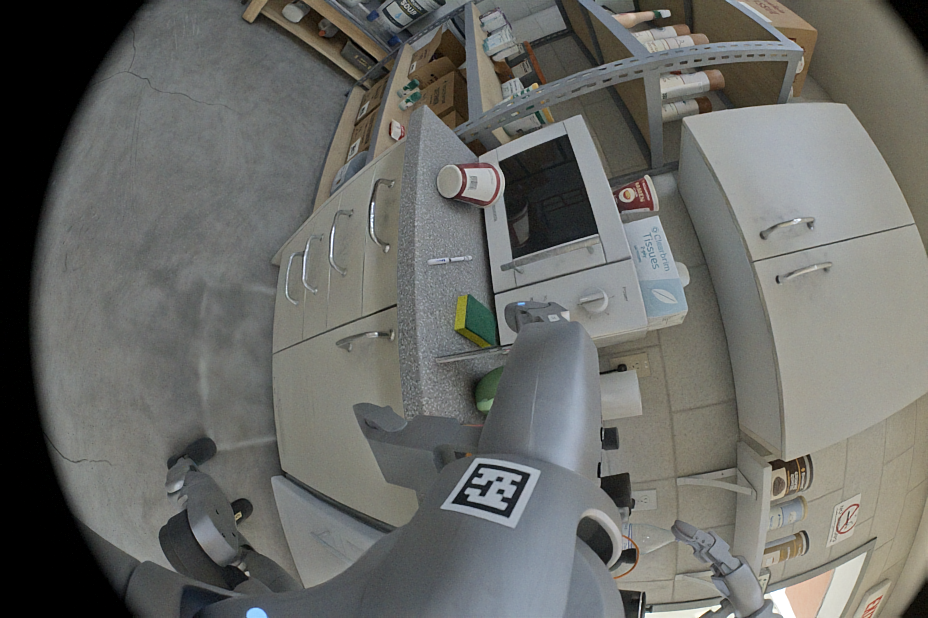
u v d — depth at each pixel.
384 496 0.380
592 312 0.422
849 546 0.261
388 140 0.848
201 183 0.526
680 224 0.755
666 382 0.716
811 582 0.546
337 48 1.014
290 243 0.732
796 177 0.361
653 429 0.709
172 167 0.393
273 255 0.840
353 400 0.440
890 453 0.276
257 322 0.751
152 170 0.312
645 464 0.699
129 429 0.220
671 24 0.711
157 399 0.346
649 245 0.517
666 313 0.472
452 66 0.954
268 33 0.604
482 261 0.532
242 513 0.473
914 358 0.174
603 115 0.920
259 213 0.782
